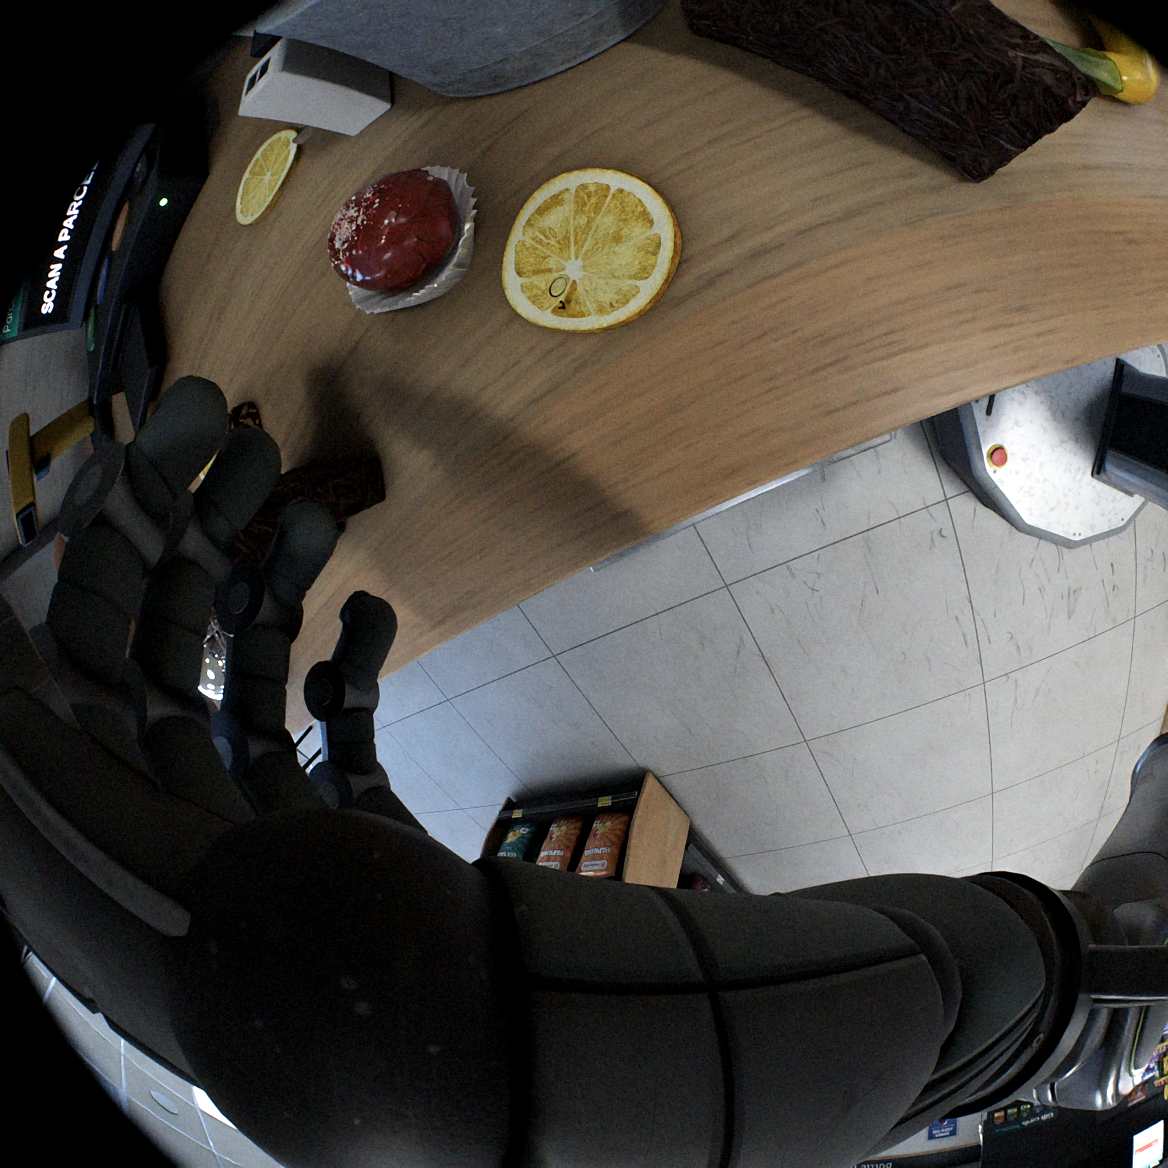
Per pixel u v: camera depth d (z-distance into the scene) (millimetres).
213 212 75
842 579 1101
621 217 92
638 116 74
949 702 1227
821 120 67
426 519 158
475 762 1822
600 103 72
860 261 91
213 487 51
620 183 85
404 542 166
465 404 132
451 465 145
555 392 126
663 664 1340
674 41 54
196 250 87
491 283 109
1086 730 1177
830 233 88
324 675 85
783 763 1469
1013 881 86
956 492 925
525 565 161
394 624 96
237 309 113
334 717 84
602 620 1299
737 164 81
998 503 693
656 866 1396
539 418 132
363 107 56
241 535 91
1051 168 52
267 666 68
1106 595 937
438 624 185
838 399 114
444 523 158
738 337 110
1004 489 672
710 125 74
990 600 1039
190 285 100
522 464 141
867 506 994
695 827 1752
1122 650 1000
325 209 90
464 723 1690
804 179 80
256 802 55
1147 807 127
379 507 159
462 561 165
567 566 158
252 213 81
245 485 56
